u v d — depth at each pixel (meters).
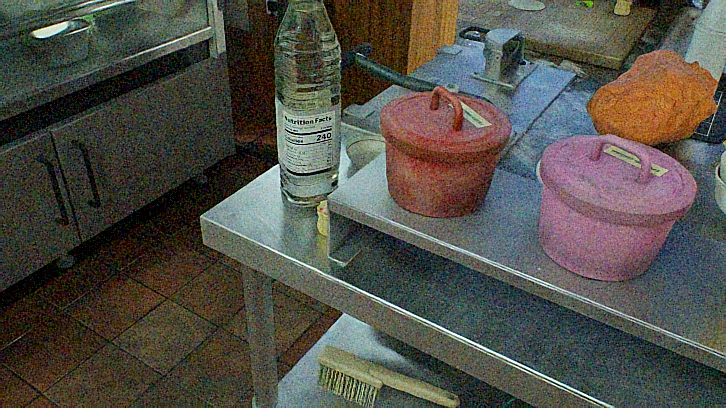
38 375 1.575
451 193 0.610
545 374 0.580
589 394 0.563
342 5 2.361
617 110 0.893
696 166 0.905
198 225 2.109
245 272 0.816
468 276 0.689
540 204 0.597
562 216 0.547
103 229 1.900
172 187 2.096
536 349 0.605
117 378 1.576
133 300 1.806
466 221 0.630
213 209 0.775
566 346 0.610
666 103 0.876
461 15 4.037
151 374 1.590
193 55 2.031
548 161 0.562
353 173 0.856
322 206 0.741
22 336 1.683
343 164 0.875
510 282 0.579
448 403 0.923
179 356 1.642
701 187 0.859
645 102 0.874
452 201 0.616
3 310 1.754
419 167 0.598
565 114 1.030
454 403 0.922
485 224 0.627
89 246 1.999
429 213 0.630
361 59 0.981
